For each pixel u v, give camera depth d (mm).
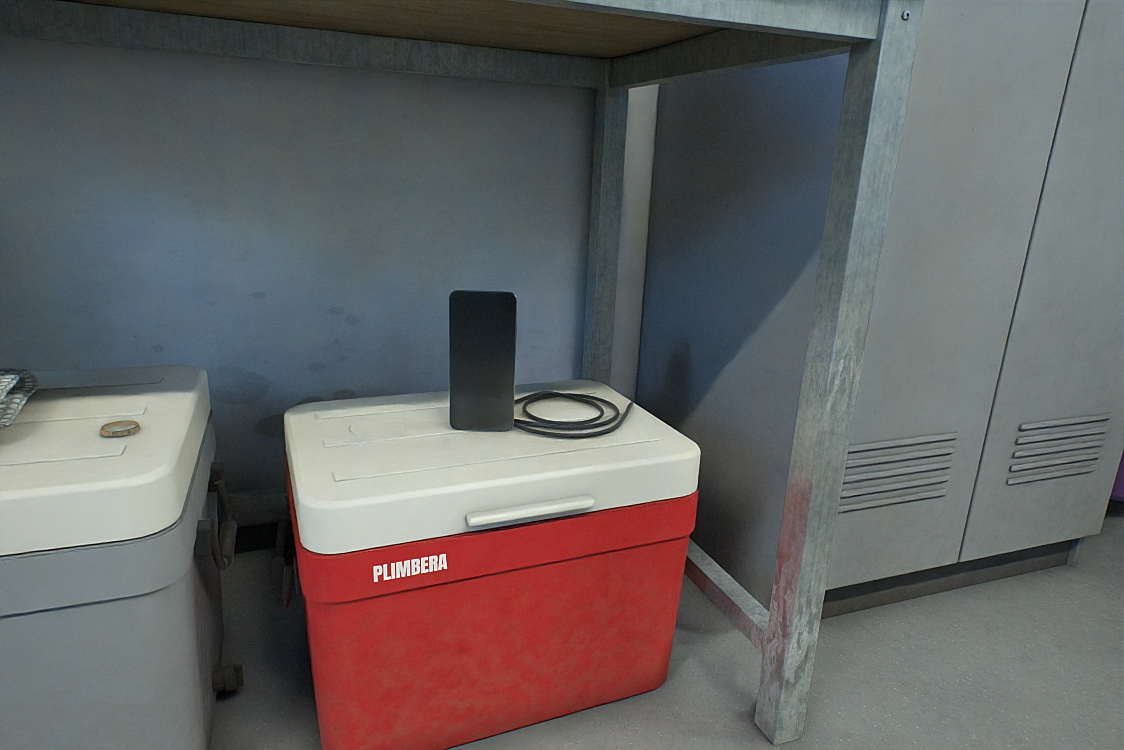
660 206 1253
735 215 1051
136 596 620
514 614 794
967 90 866
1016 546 1156
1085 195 988
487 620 782
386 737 777
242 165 1041
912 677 973
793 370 954
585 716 877
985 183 918
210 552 724
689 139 1153
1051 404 1088
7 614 586
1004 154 916
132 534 604
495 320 826
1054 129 934
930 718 902
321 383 1169
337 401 948
